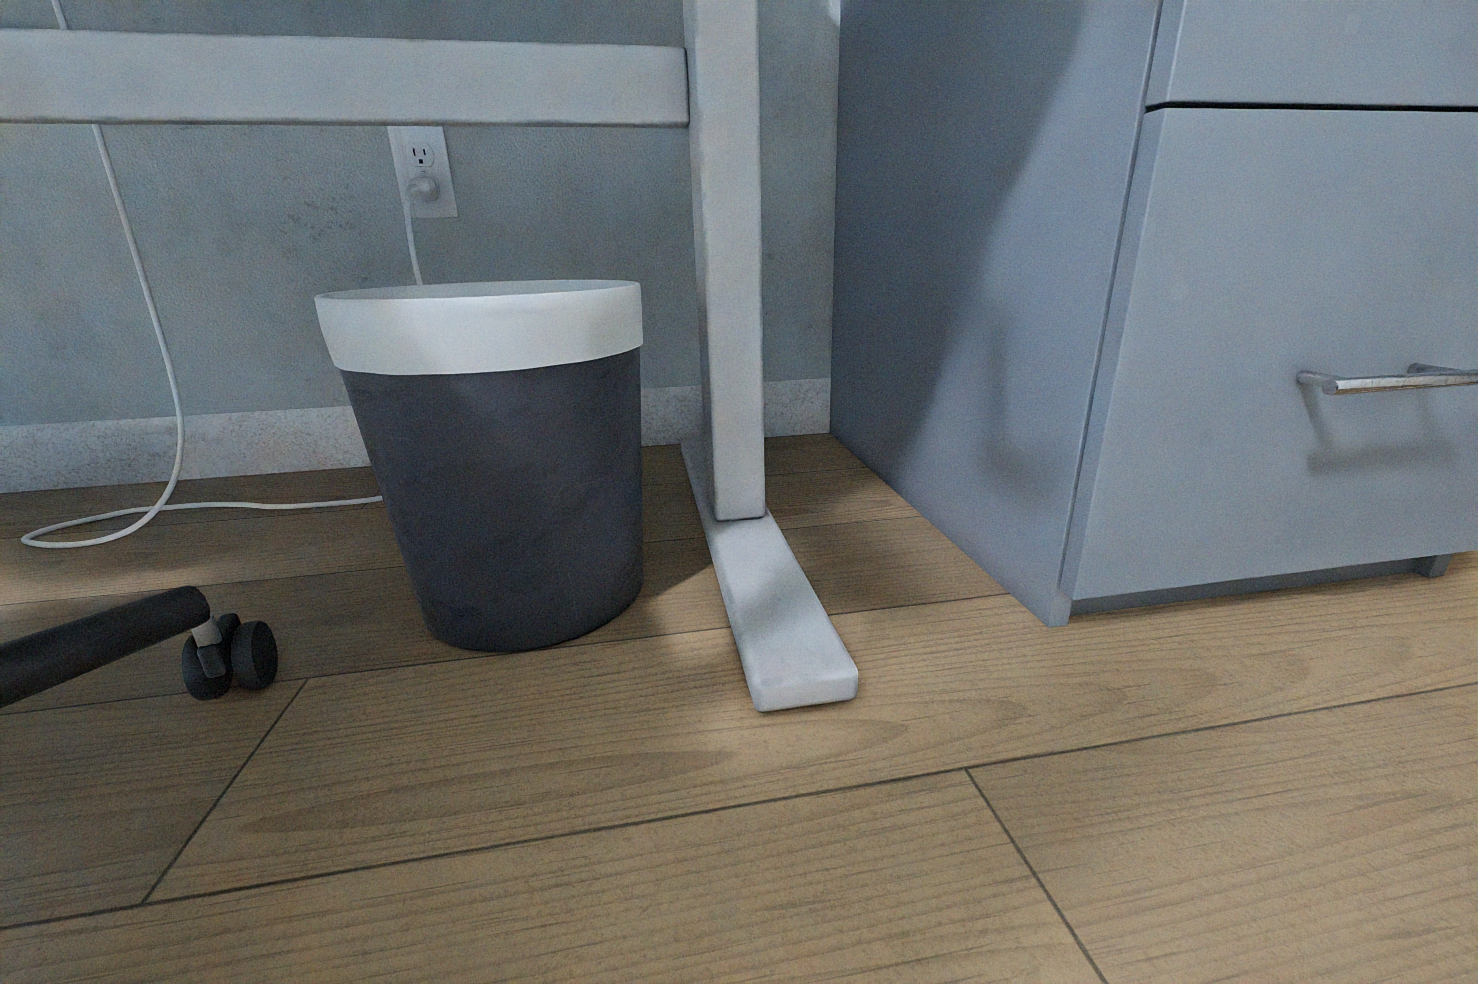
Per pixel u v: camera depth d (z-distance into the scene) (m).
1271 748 0.390
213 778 0.387
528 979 0.276
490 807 0.362
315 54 0.504
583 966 0.280
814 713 0.429
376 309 0.389
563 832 0.345
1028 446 0.522
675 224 0.927
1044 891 0.308
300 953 0.288
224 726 0.430
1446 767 0.373
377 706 0.445
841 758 0.390
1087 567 0.476
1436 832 0.333
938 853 0.328
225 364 0.887
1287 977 0.270
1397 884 0.307
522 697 0.451
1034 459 0.515
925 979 0.272
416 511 0.455
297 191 0.832
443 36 0.802
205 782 0.384
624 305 0.463
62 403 0.868
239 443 0.913
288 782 0.382
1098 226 0.424
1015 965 0.277
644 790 0.371
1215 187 0.389
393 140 0.827
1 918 0.307
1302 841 0.330
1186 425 0.447
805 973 0.275
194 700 0.456
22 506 0.829
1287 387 0.451
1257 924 0.291
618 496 0.506
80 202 0.795
